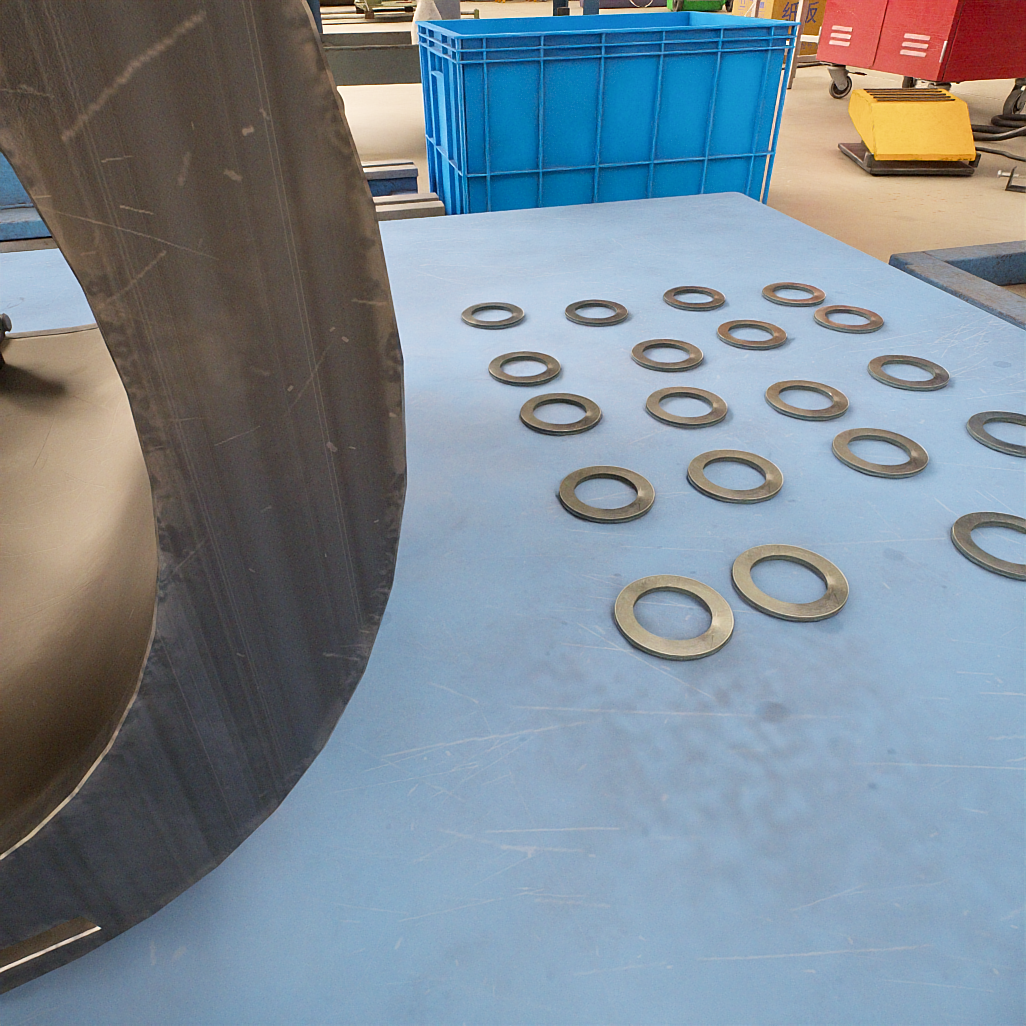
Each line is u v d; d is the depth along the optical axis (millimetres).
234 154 120
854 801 291
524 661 352
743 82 1201
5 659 277
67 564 310
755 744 313
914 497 453
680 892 264
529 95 1138
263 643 179
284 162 122
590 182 1233
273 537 162
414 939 253
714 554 413
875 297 717
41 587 307
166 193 121
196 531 157
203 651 176
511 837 281
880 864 270
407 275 792
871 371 582
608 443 509
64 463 394
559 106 1156
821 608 371
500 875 270
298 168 123
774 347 627
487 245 871
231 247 128
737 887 265
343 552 169
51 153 114
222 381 140
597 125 1182
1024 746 310
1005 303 940
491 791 297
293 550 166
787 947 248
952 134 1676
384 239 897
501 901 262
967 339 636
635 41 1131
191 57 112
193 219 124
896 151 1671
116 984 243
